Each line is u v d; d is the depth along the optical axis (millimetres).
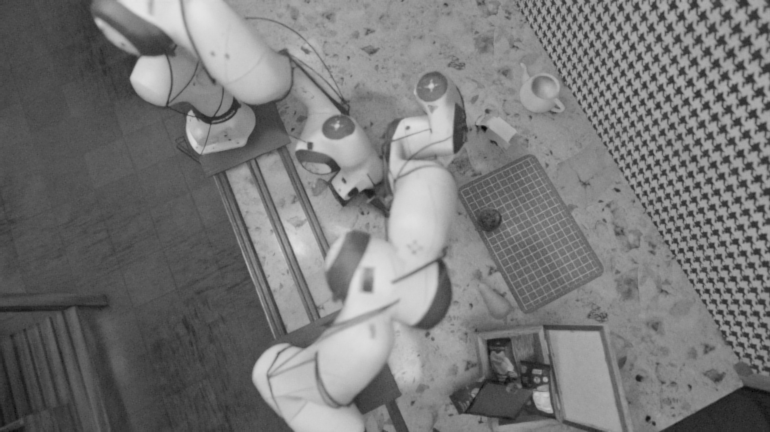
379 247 576
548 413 993
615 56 1052
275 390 678
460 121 799
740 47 759
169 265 1971
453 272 1154
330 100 851
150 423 1808
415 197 583
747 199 876
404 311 573
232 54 598
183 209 2036
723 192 923
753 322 998
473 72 1301
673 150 1005
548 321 1122
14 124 2146
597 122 1227
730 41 772
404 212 571
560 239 1173
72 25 2286
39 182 2071
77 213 2033
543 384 1005
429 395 1079
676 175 1030
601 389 910
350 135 763
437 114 781
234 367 1861
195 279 1955
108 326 1905
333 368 560
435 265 594
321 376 583
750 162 835
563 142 1245
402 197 599
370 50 1321
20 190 2061
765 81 744
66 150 2111
